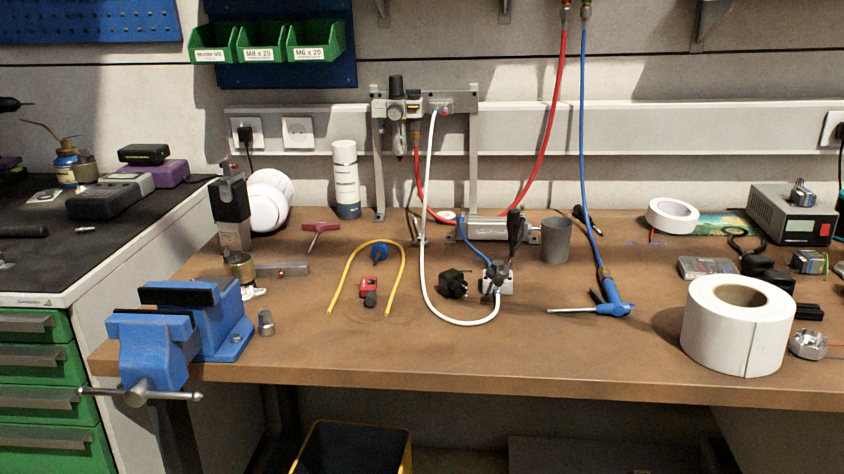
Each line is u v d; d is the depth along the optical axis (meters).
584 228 1.509
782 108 1.435
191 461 1.275
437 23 1.495
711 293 0.989
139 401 0.872
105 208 1.389
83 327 1.138
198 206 1.574
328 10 1.494
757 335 0.922
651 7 1.425
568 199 1.645
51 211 1.469
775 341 0.932
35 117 1.730
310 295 1.246
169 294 0.981
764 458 1.350
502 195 1.663
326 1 1.485
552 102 1.455
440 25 1.496
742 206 1.597
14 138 1.766
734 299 1.027
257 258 1.417
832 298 1.165
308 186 1.720
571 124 1.507
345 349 1.064
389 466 1.621
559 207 1.658
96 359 1.068
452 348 1.055
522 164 1.619
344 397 2.027
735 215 1.539
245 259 1.228
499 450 2.043
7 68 1.679
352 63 1.540
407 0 1.481
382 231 1.537
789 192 1.452
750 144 1.477
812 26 1.404
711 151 1.495
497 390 0.994
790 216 1.340
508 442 1.826
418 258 1.386
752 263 1.218
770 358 0.945
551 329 1.099
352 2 1.498
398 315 1.162
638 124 1.488
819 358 0.987
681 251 1.372
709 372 0.971
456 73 1.540
